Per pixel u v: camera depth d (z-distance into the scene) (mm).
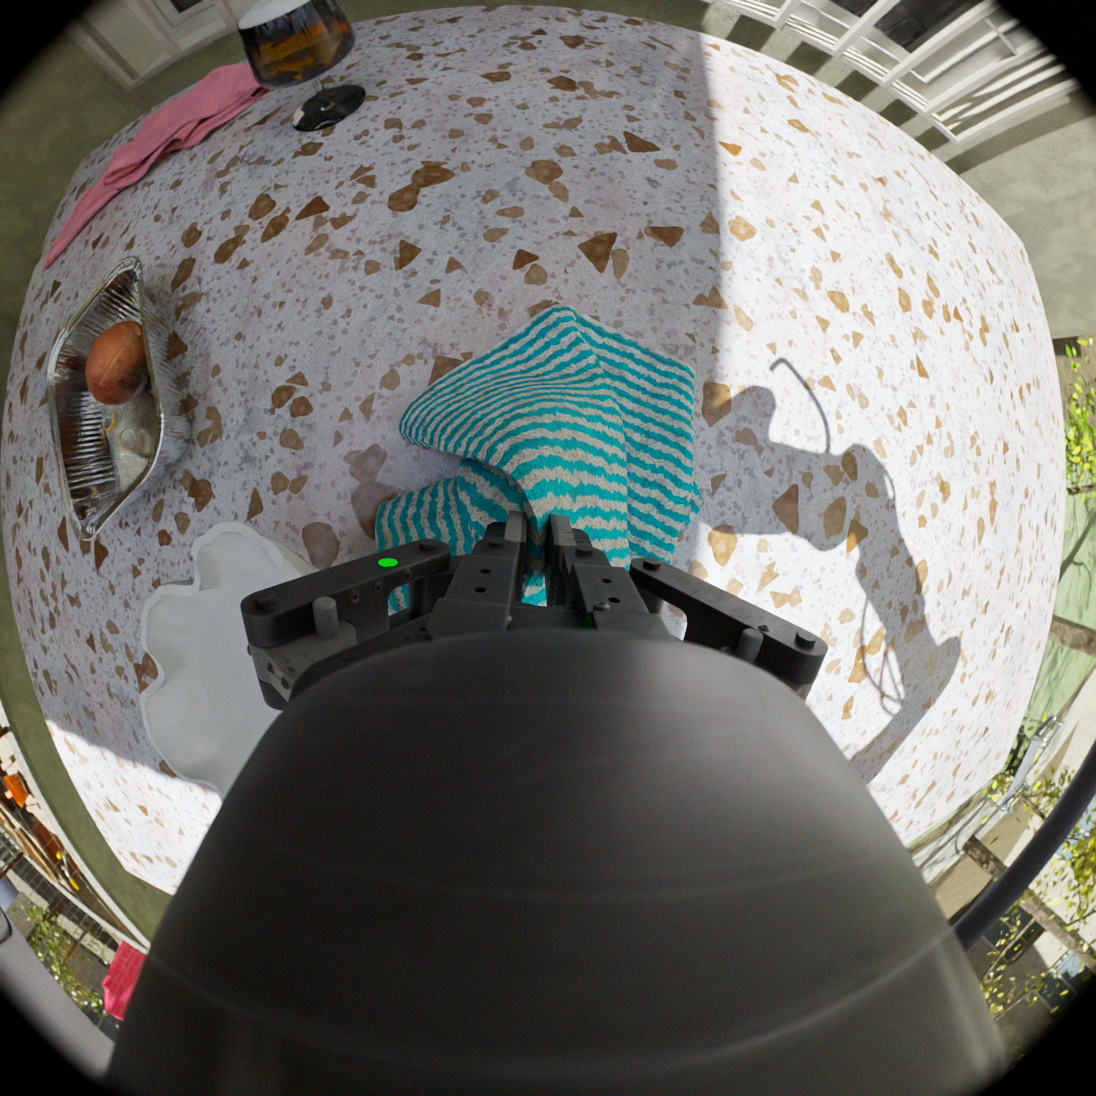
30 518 244
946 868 2033
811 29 191
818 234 286
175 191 216
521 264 275
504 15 212
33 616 258
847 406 312
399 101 234
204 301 250
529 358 269
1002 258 307
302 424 278
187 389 260
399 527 273
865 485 324
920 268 299
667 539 274
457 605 71
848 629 343
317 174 242
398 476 290
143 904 796
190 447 268
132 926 637
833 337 302
